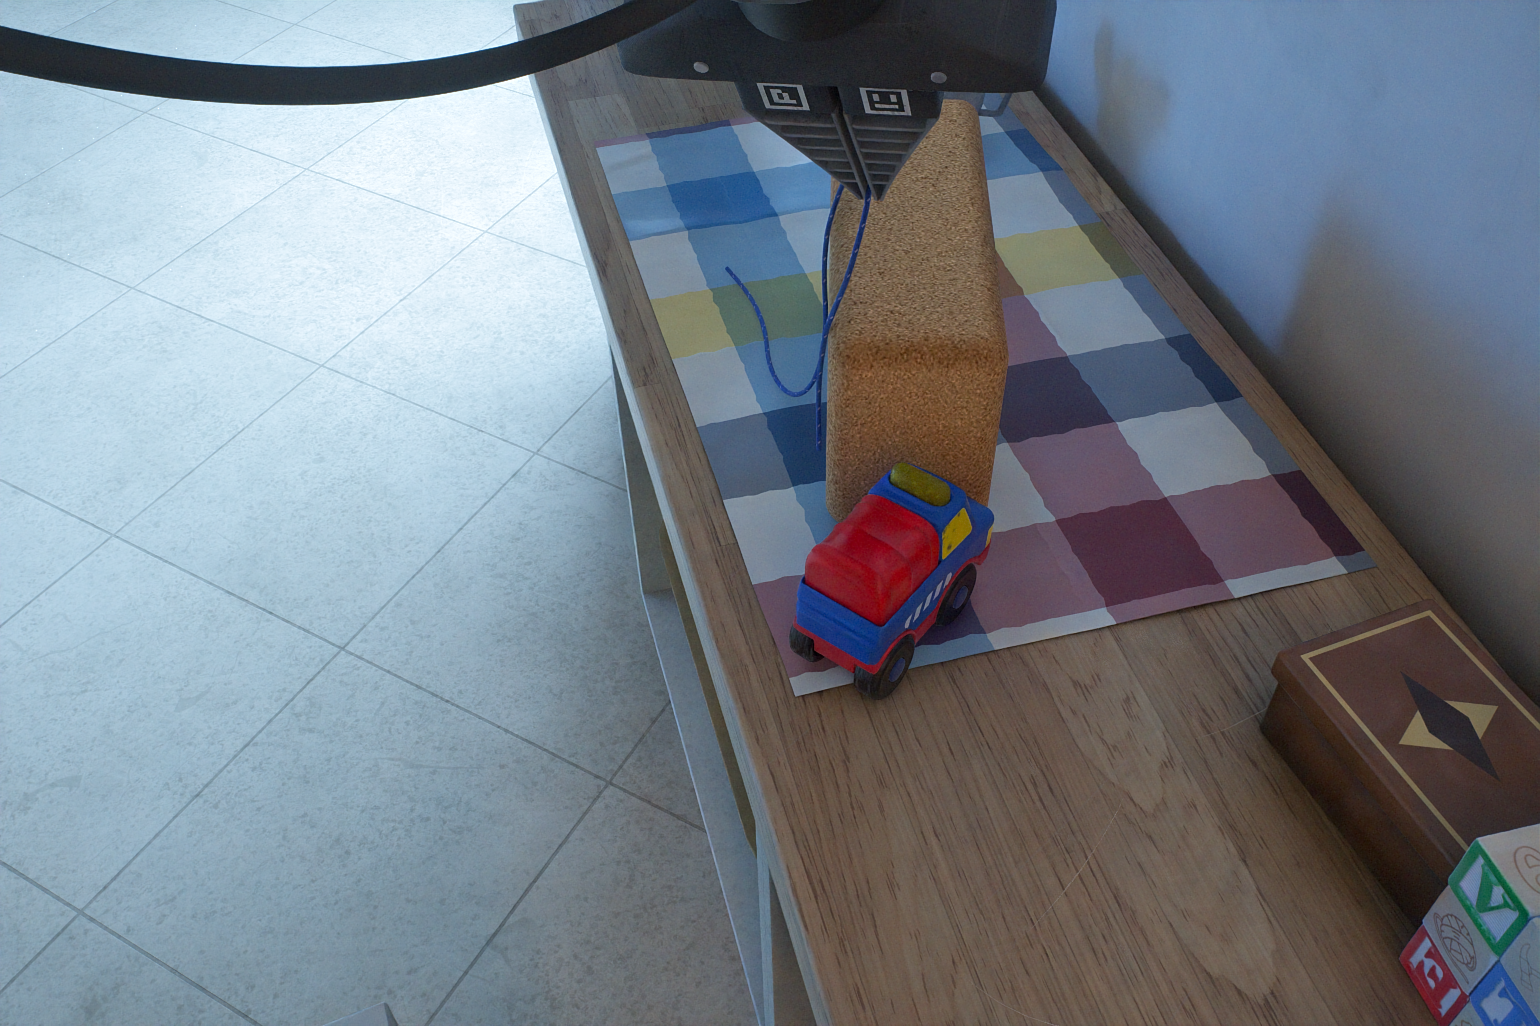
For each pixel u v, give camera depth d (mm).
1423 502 689
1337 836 572
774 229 876
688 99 996
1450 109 615
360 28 2804
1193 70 815
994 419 635
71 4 2883
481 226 2314
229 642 1696
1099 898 553
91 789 1552
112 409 1999
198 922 1437
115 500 1870
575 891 1456
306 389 2026
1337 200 706
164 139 2513
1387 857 546
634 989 1380
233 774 1563
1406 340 676
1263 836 572
